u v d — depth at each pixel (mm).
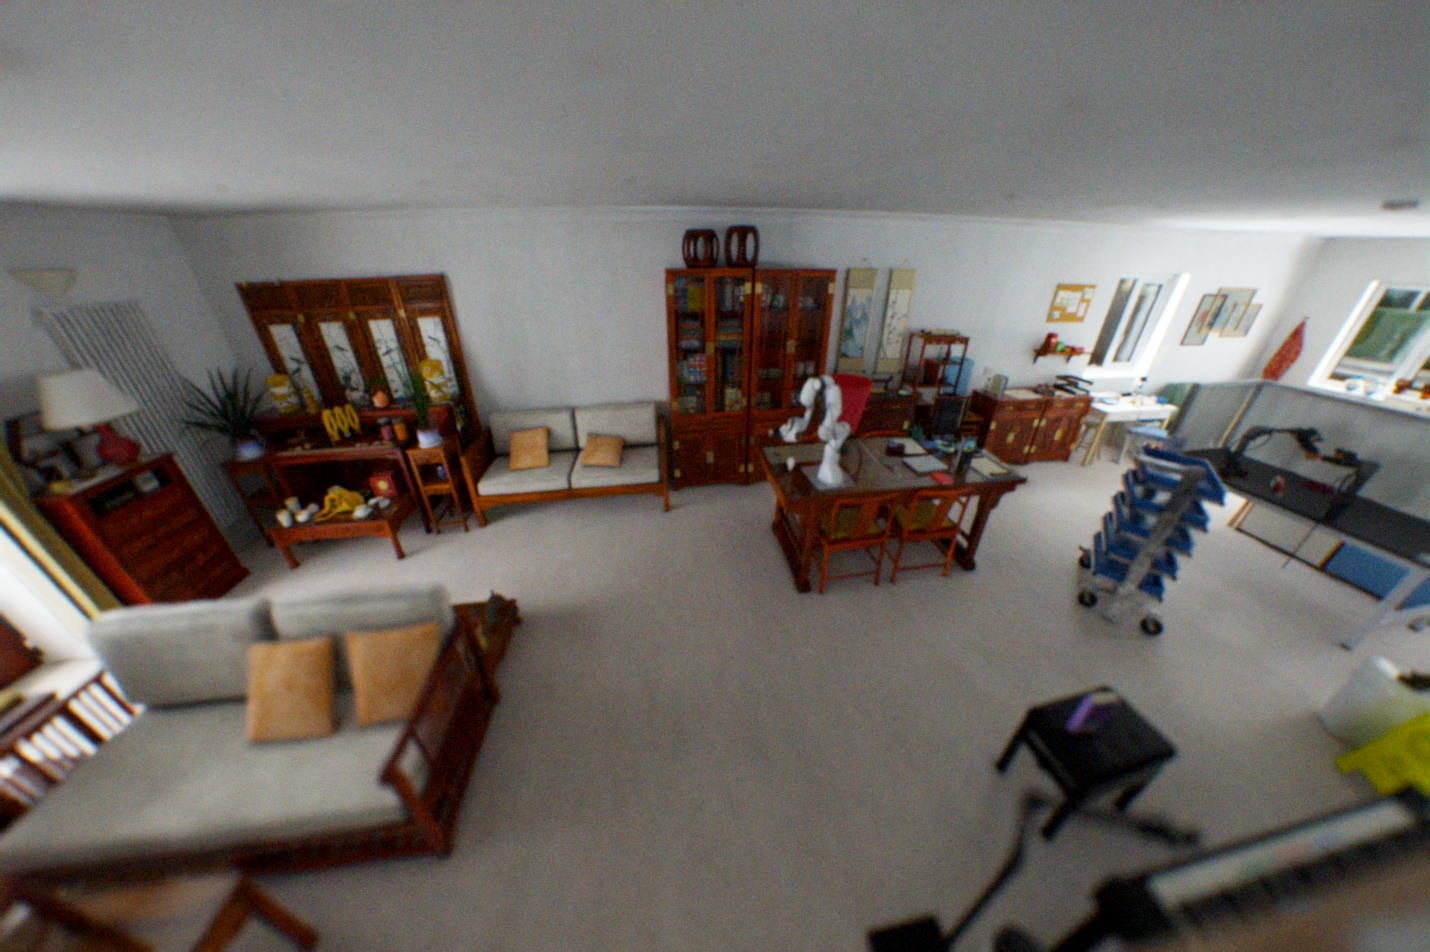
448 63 815
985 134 1294
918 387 4515
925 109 1091
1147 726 1727
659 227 3744
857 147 1516
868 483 2969
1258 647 2652
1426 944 497
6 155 1275
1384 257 4367
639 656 2695
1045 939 1514
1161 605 3005
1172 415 5188
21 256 2361
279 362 3700
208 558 3034
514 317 3896
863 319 4384
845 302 4276
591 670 2600
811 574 3377
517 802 1949
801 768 2090
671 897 1653
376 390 3938
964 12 641
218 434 3489
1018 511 4162
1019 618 2928
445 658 1866
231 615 1772
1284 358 5181
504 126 1241
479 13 647
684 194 2841
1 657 2385
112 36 652
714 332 4077
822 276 3767
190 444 3194
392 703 1807
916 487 2916
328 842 1590
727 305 3812
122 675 1757
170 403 3067
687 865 1746
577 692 2466
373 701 1787
